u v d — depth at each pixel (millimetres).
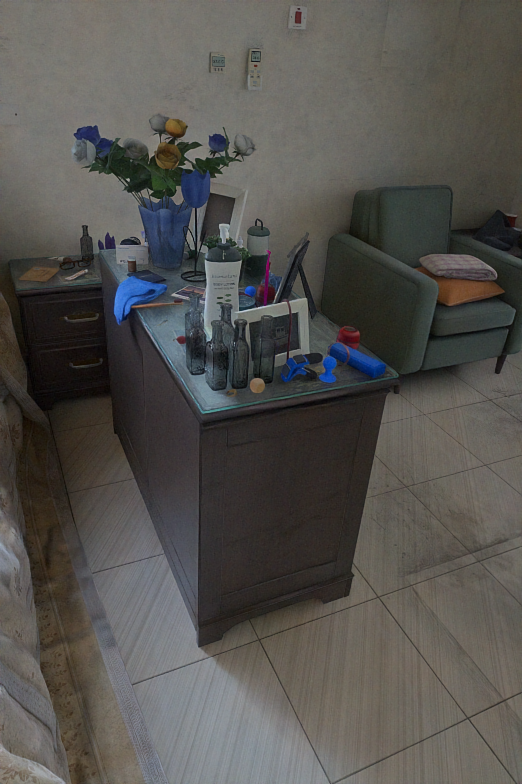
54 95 2324
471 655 1630
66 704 1439
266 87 2648
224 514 1393
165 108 2517
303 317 1385
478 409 2783
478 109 3167
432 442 2520
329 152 2932
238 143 1835
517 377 3089
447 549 1976
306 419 1343
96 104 2401
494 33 2983
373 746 1400
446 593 1813
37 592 1713
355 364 1387
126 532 1954
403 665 1591
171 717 1431
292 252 1515
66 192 2519
